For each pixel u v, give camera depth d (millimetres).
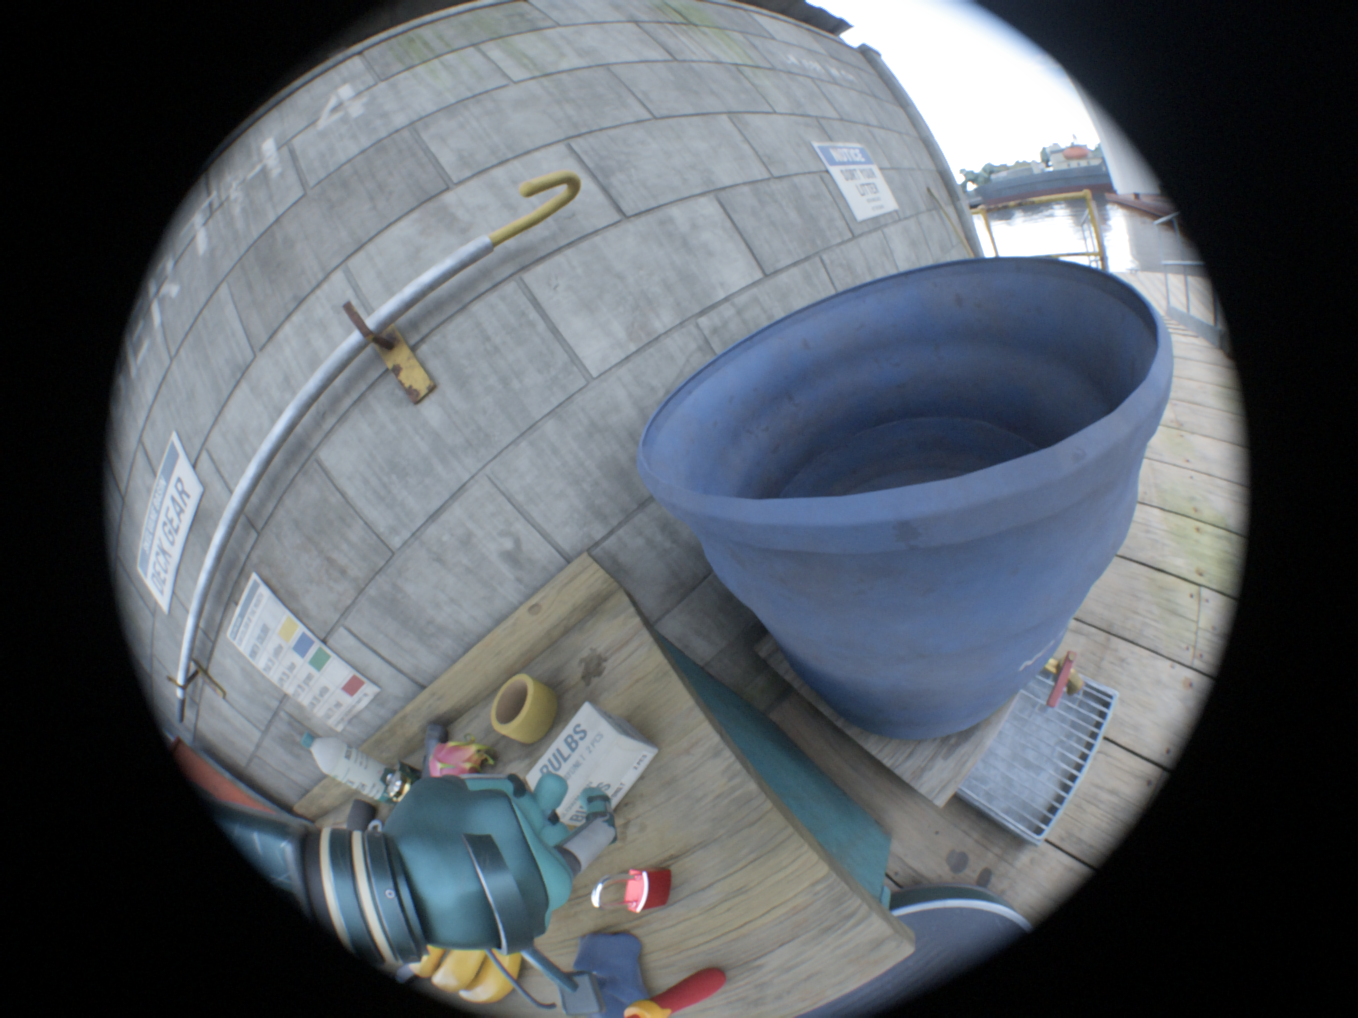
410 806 61
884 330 466
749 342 533
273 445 232
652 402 549
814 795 347
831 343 524
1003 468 76
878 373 525
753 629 792
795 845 133
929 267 335
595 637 463
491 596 493
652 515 596
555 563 534
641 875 129
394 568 407
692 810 194
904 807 445
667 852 163
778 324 526
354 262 271
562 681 415
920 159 818
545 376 465
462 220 336
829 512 120
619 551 583
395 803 240
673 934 89
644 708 316
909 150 770
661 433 414
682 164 453
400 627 422
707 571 680
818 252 643
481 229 355
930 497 93
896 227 770
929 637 147
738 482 546
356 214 240
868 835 291
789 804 243
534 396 464
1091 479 56
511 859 59
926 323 403
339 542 353
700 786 212
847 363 543
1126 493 65
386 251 294
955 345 388
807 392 582
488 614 495
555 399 480
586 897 133
